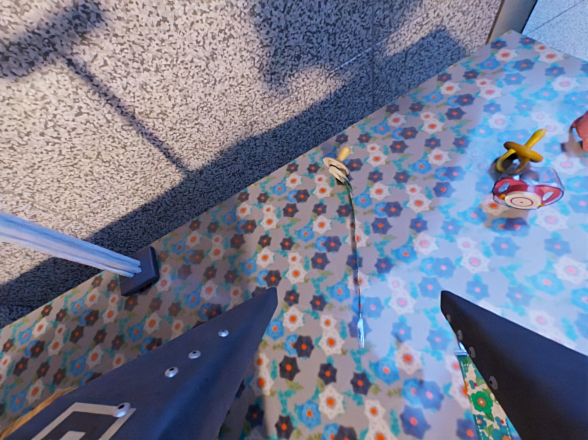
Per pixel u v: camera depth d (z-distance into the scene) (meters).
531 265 0.284
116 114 0.550
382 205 0.359
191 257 0.408
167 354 0.089
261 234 0.392
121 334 0.382
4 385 0.398
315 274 0.343
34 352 0.409
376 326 0.298
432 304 0.293
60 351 0.398
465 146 0.364
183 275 0.397
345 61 0.684
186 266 0.403
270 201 0.413
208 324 0.109
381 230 0.344
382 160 0.390
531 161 0.325
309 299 0.331
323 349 0.302
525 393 0.071
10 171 0.551
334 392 0.282
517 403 0.075
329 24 0.595
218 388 0.083
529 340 0.086
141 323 0.381
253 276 0.365
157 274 0.404
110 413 0.065
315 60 0.644
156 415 0.064
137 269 0.401
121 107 0.544
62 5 0.410
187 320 0.364
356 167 0.397
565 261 0.278
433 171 0.361
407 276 0.312
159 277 0.407
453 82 0.416
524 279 0.281
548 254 0.285
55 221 0.680
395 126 0.410
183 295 0.382
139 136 0.603
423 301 0.296
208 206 0.874
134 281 0.402
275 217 0.398
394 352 0.283
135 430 0.061
